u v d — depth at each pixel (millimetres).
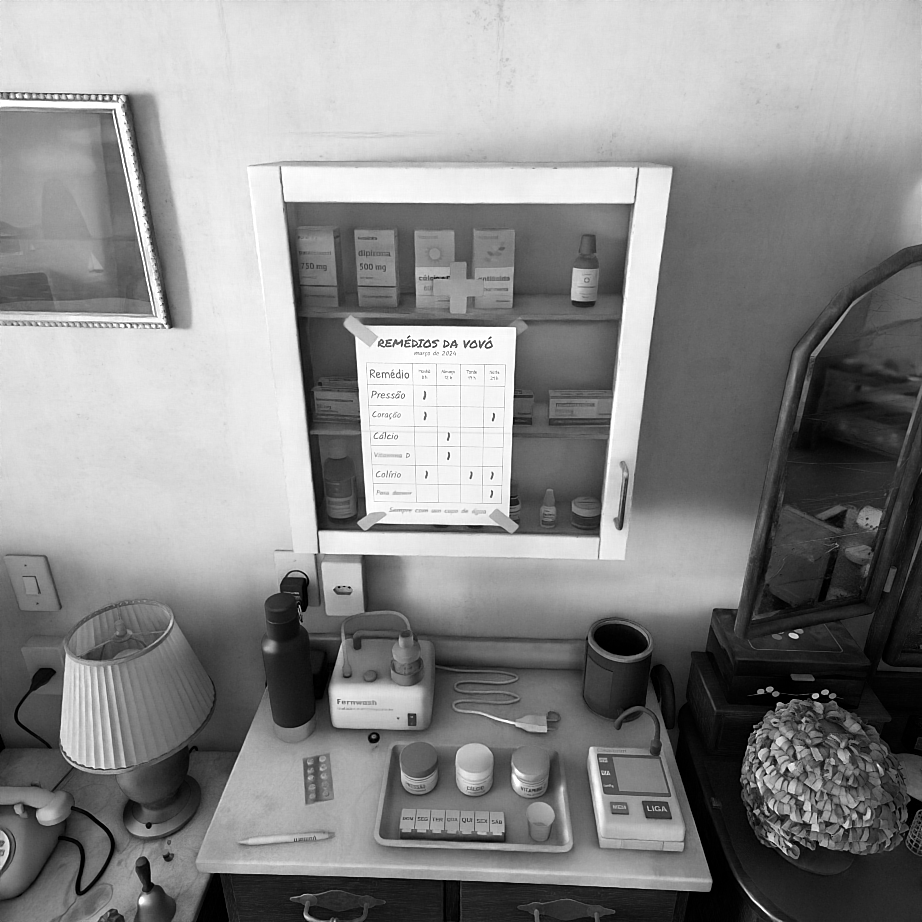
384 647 1227
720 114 937
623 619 1233
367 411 959
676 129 946
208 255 1040
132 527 1247
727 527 1201
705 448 1140
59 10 918
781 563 1077
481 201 835
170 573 1286
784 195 976
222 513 1228
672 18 894
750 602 1077
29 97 944
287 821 1032
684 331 1060
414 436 971
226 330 1087
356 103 947
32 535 1262
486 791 1065
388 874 975
